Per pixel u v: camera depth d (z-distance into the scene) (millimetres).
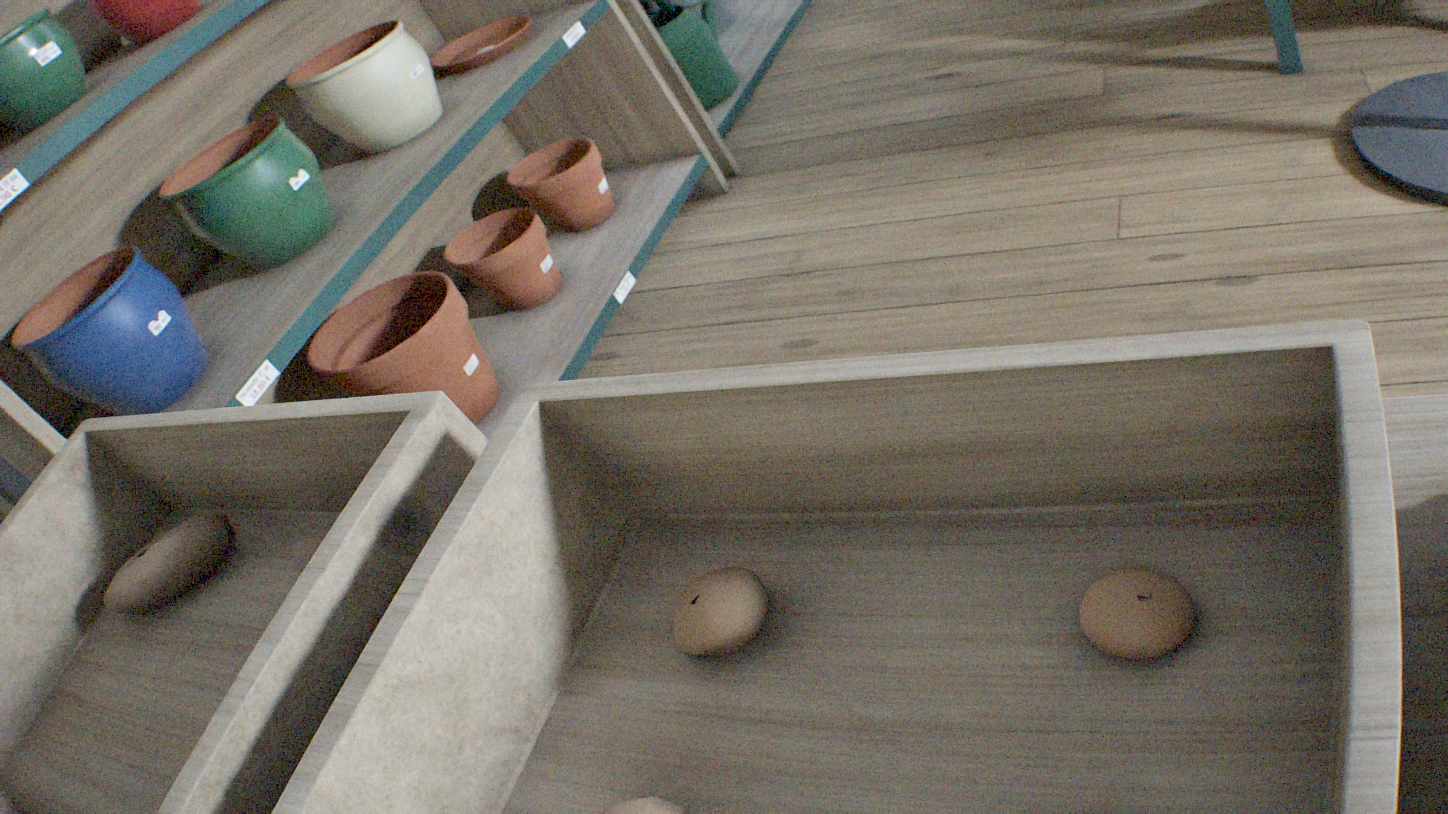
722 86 2359
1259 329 302
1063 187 1849
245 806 329
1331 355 289
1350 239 1473
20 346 1138
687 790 346
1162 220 1677
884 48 2586
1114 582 323
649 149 2229
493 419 1726
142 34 1277
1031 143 1999
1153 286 1566
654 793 349
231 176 1338
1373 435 256
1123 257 1643
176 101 1553
